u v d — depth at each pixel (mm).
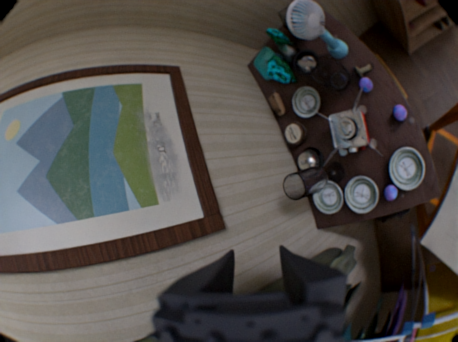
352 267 293
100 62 313
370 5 332
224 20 533
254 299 59
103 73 293
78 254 182
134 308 210
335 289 57
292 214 458
